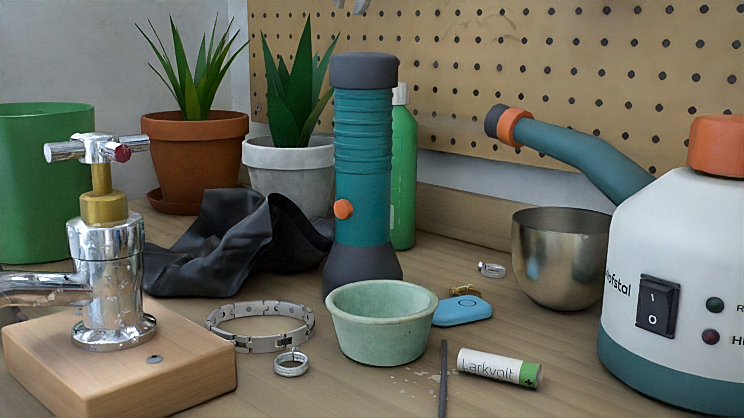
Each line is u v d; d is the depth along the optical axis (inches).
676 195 15.77
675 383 15.43
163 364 15.08
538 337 19.45
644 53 21.62
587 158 18.90
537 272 20.43
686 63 20.79
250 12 35.15
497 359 16.77
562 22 23.37
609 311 17.11
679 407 15.63
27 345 15.94
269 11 34.08
